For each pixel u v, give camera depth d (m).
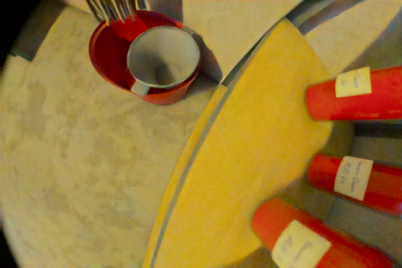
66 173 0.264
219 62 0.434
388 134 0.230
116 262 0.377
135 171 0.452
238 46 0.323
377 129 0.262
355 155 0.304
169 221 0.107
